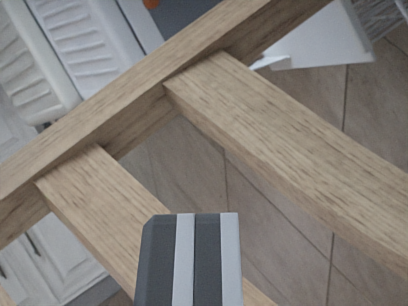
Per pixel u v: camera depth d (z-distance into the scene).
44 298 4.195
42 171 0.618
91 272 4.262
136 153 3.391
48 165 0.618
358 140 1.951
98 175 0.607
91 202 0.592
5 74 2.608
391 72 1.690
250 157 0.580
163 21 1.784
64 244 4.203
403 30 1.578
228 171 2.712
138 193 0.589
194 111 0.615
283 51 1.473
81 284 4.251
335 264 2.439
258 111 0.596
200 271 0.144
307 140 0.570
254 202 2.680
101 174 0.607
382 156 1.903
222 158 2.692
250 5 0.656
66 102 2.240
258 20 0.654
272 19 0.661
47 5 1.978
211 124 0.603
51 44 2.215
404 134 1.779
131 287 0.543
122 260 0.555
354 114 1.901
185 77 0.634
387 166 0.538
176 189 3.237
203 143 2.751
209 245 0.151
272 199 2.551
